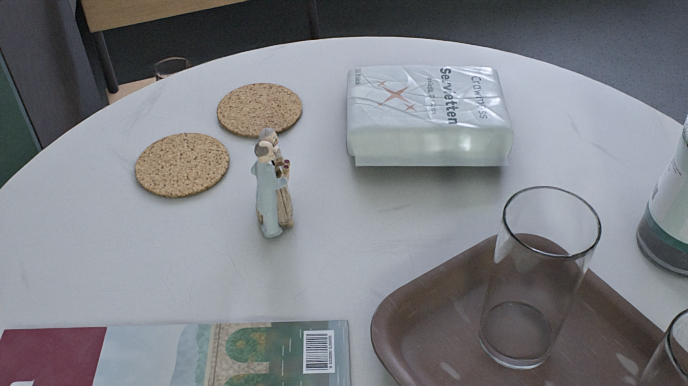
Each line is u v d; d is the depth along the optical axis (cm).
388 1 238.5
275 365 52.6
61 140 72.4
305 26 226.9
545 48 217.2
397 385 51.9
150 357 53.1
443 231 63.0
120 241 62.2
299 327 55.1
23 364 52.7
